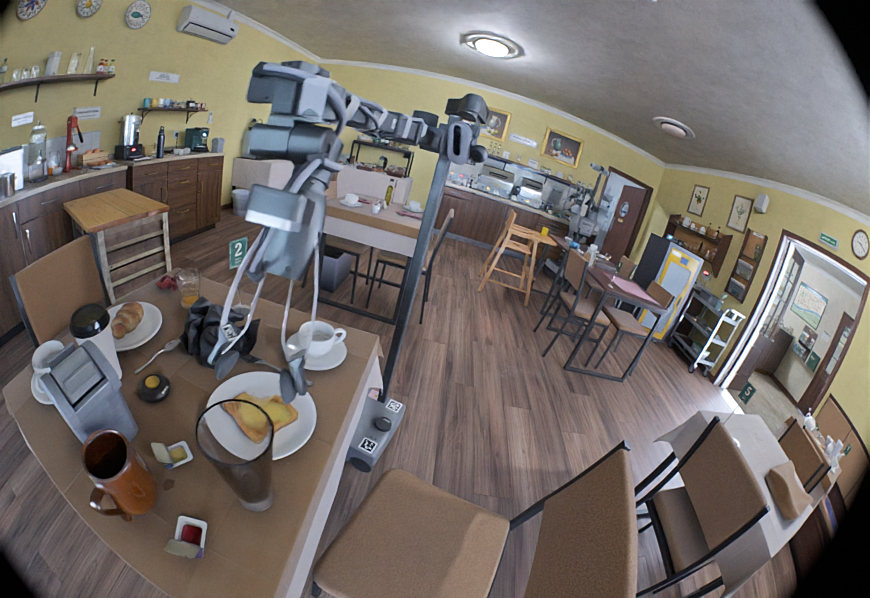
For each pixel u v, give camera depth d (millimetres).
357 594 387
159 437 334
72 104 960
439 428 1435
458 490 1114
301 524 312
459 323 2468
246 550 245
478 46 2605
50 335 438
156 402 383
